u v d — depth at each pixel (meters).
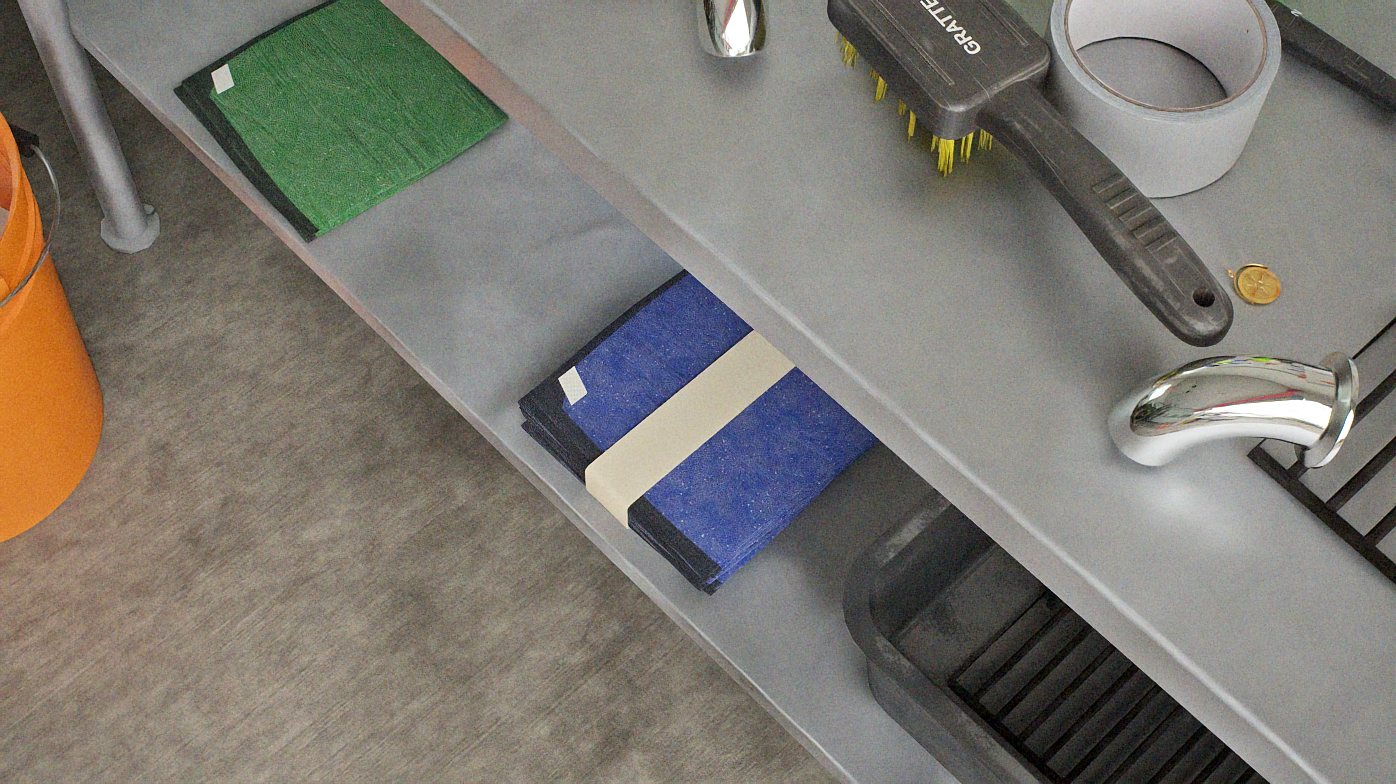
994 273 0.900
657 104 0.945
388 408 1.865
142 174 1.996
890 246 0.906
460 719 1.711
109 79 2.057
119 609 1.755
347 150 1.610
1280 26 0.958
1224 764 1.365
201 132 1.626
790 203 0.917
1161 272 0.838
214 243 1.955
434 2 0.974
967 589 1.428
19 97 2.042
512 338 1.533
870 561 1.300
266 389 1.873
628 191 0.930
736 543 1.409
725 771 1.693
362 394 1.872
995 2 0.911
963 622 1.415
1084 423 0.861
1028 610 1.421
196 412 1.858
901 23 0.904
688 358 1.485
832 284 0.895
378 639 1.747
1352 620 0.817
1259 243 0.912
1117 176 0.856
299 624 1.752
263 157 1.604
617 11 0.973
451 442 1.848
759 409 1.465
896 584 1.341
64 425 1.741
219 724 1.703
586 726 1.710
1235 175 0.931
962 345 0.880
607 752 1.699
